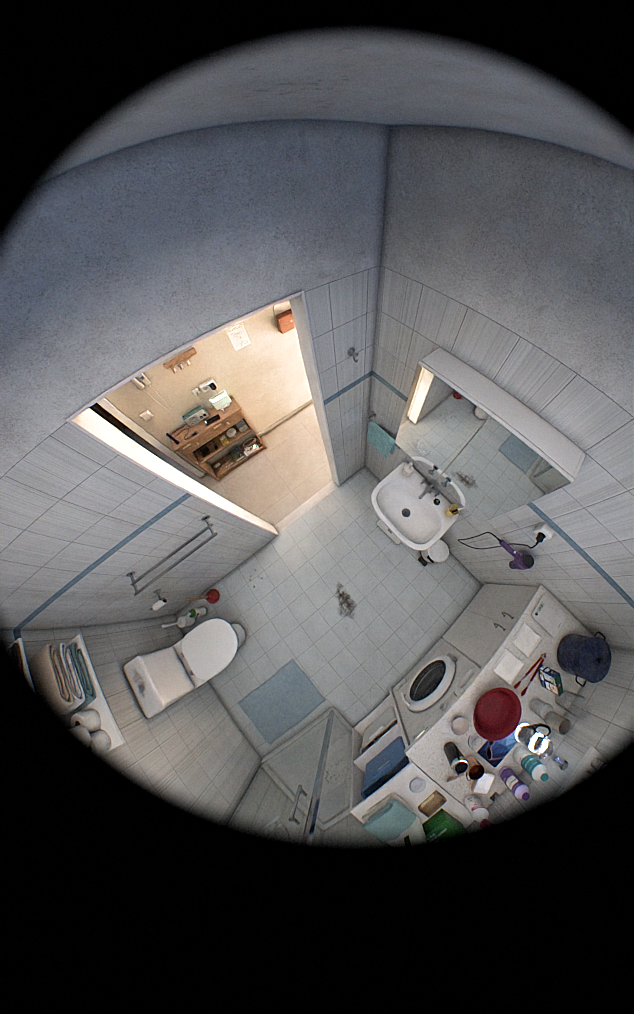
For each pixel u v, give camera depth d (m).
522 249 0.486
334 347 1.033
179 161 0.307
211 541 1.408
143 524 0.889
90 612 0.922
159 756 0.696
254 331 1.853
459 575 2.020
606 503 0.658
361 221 0.681
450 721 0.865
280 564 2.072
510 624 1.178
